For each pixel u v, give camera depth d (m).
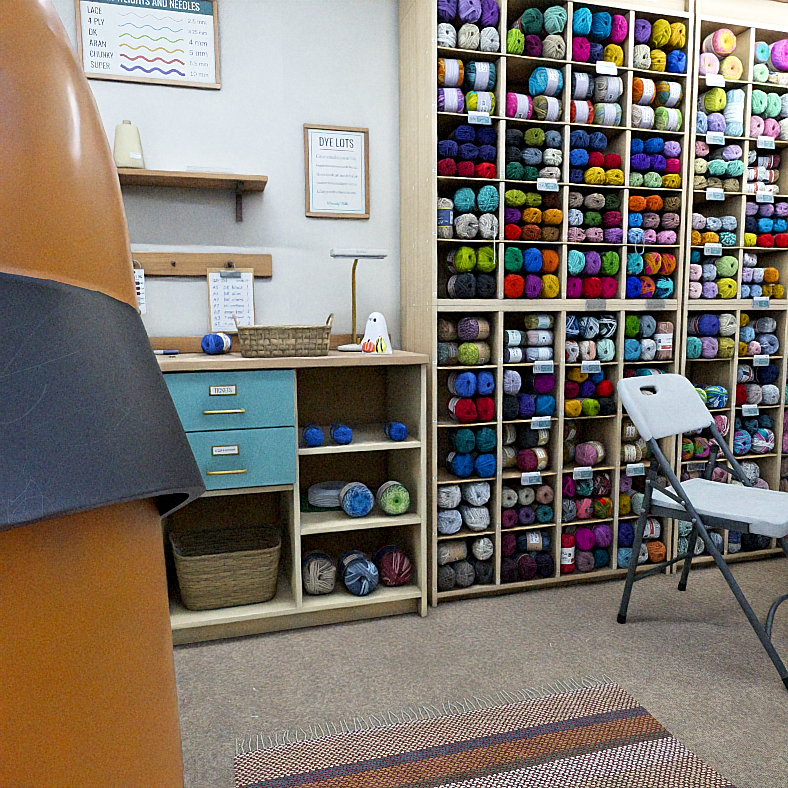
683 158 2.369
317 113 2.360
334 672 1.867
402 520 2.153
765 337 2.594
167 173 2.085
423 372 2.114
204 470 1.935
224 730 1.607
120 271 0.086
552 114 2.211
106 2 2.128
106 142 0.086
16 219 0.069
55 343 0.070
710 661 1.909
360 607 2.191
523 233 2.229
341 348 2.336
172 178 2.114
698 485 2.230
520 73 2.294
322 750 1.522
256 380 1.949
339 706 1.703
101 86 2.157
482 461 2.270
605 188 2.316
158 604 0.094
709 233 2.448
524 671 1.864
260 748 1.538
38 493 0.061
